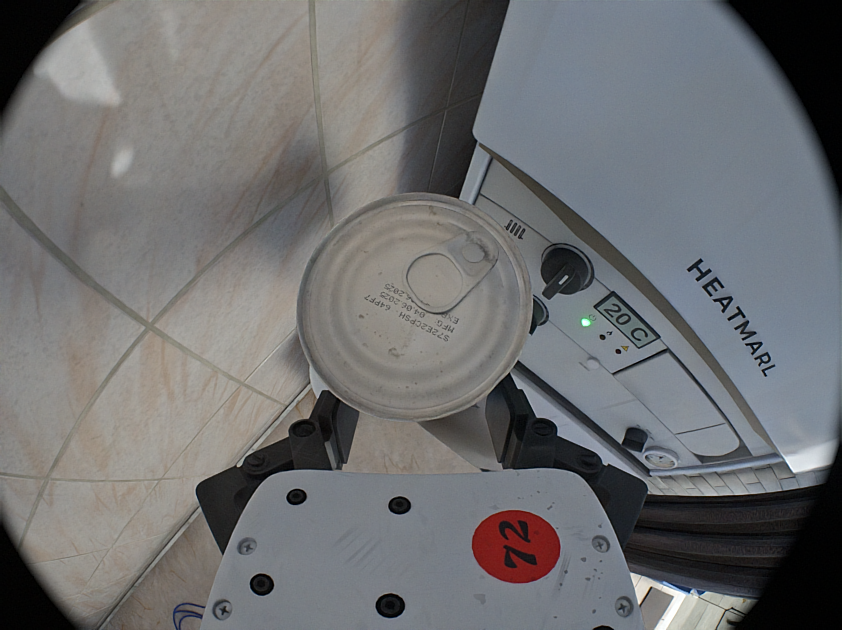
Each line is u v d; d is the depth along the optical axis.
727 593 0.211
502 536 0.053
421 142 0.260
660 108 0.070
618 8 0.050
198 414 0.229
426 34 0.150
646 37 0.052
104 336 0.105
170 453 0.214
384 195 0.277
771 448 0.119
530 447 0.090
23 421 0.060
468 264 0.107
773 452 0.117
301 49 0.102
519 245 0.231
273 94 0.112
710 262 0.091
